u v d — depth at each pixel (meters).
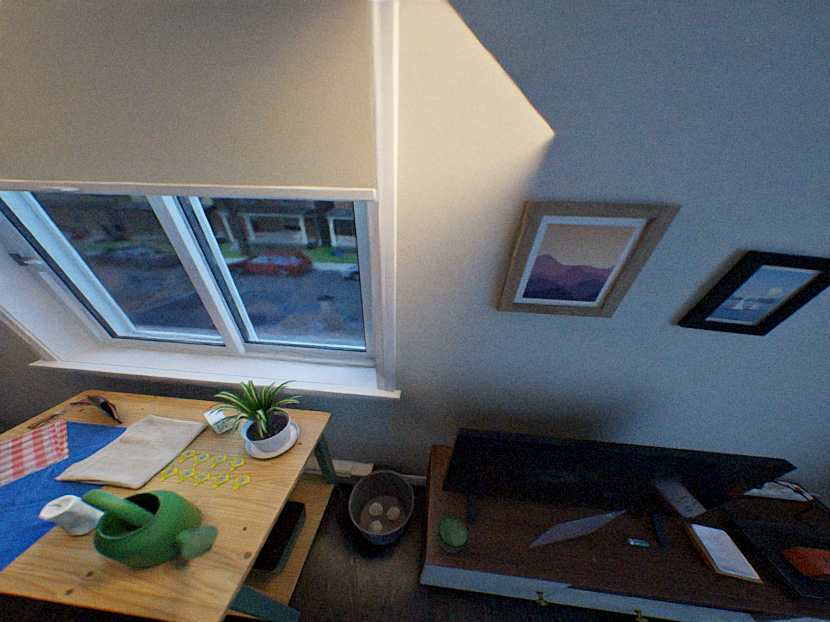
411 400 0.877
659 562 0.699
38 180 0.511
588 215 0.462
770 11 0.322
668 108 0.384
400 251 0.561
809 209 0.441
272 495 0.608
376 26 0.330
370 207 0.505
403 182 0.480
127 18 0.359
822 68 0.346
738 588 0.655
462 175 0.463
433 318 0.661
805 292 0.504
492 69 0.378
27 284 0.848
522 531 0.758
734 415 0.761
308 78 0.377
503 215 0.496
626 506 0.749
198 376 0.884
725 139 0.398
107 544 0.438
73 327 0.968
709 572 0.683
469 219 0.507
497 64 0.375
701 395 0.726
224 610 0.437
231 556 0.502
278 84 0.385
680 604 0.733
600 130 0.407
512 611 0.879
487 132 0.423
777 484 0.868
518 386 0.781
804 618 0.627
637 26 0.340
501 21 0.350
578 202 0.451
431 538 0.736
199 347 1.002
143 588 0.458
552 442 0.600
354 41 0.350
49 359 0.934
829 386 0.662
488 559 0.695
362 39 0.348
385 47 0.367
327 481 1.052
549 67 0.371
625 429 0.853
